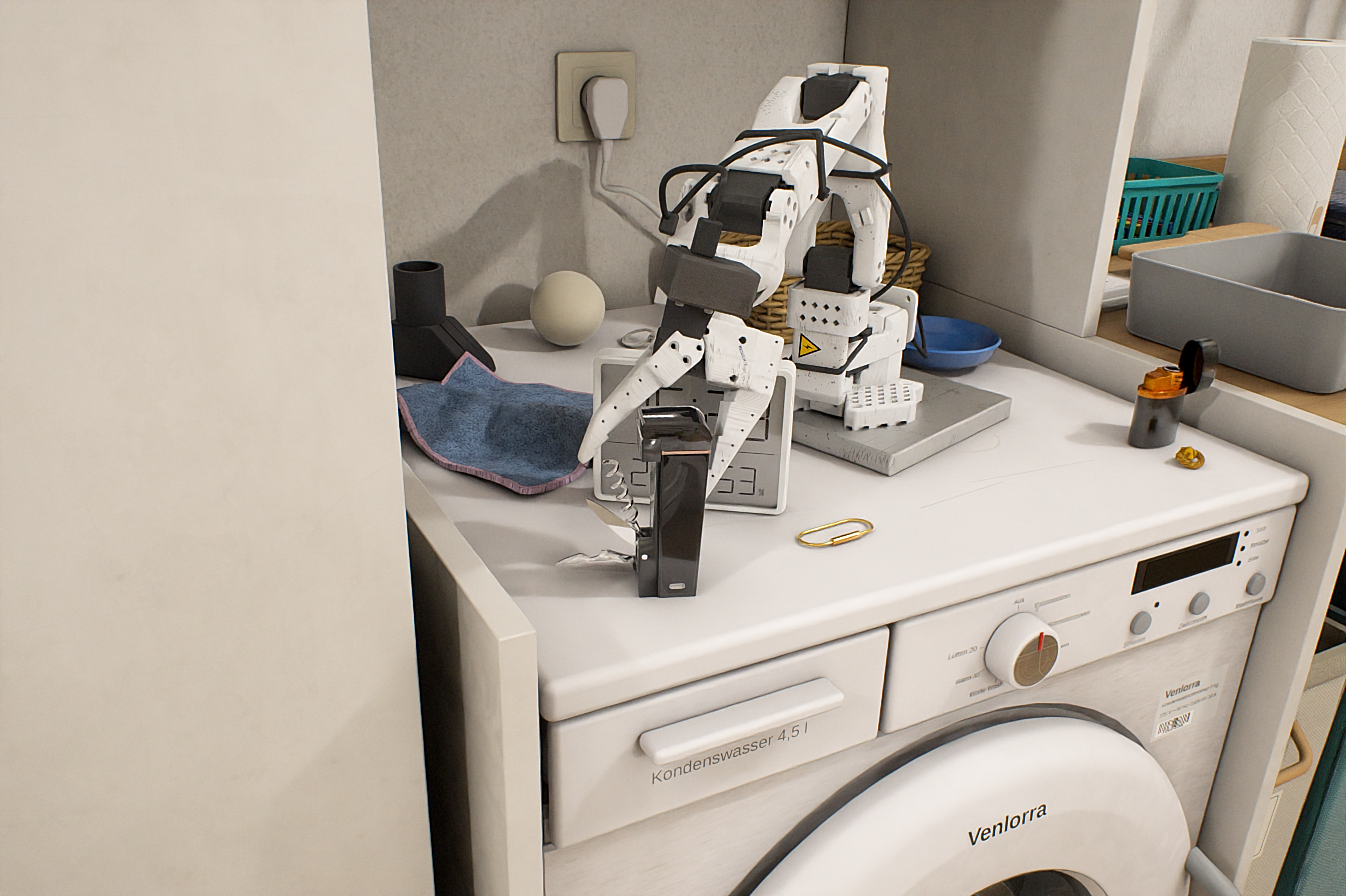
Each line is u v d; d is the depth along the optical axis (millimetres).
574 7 1053
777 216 610
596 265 1162
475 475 761
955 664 702
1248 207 1299
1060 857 773
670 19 1102
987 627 704
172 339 424
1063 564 711
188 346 428
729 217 626
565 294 997
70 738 462
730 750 632
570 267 1148
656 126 1137
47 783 464
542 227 1118
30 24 368
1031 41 982
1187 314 942
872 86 715
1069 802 750
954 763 712
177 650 470
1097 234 955
